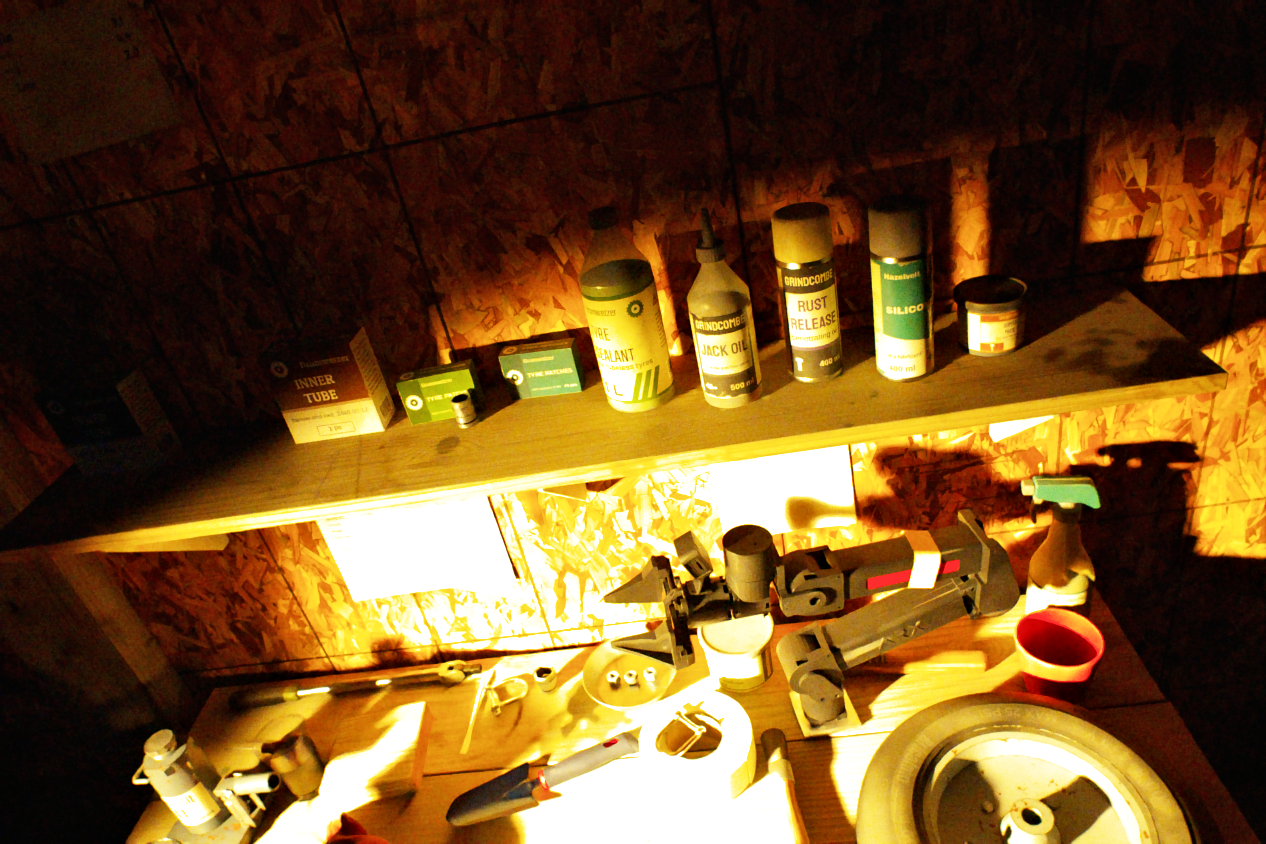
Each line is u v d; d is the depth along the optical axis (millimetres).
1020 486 1212
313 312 1107
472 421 1056
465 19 915
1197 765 1005
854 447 1186
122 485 1112
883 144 968
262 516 981
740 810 1077
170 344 1139
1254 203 987
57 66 953
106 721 1471
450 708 1324
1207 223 1002
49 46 942
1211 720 1458
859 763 1100
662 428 965
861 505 1239
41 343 1145
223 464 1106
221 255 1069
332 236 1051
